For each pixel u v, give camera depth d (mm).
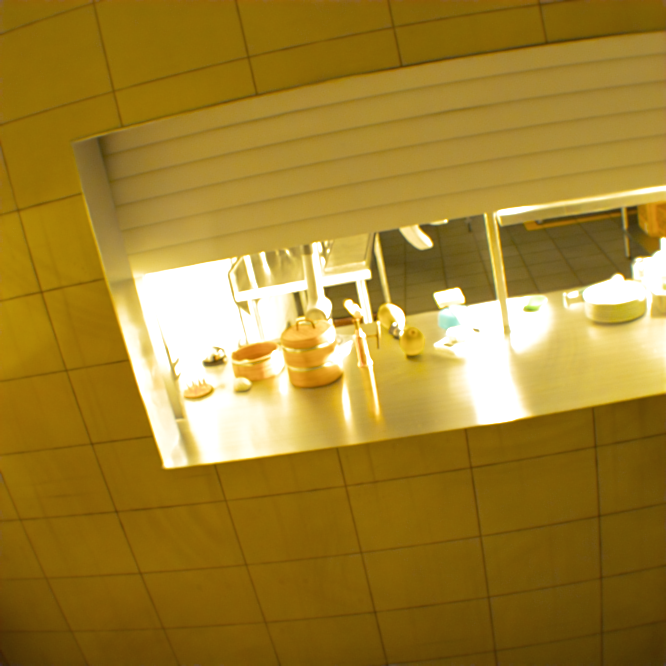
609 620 2006
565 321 2259
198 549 2027
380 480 1904
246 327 3646
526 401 1851
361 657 2113
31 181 1721
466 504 1908
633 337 2054
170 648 2169
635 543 1912
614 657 2053
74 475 1984
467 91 1757
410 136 1814
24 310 1834
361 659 2116
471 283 5692
